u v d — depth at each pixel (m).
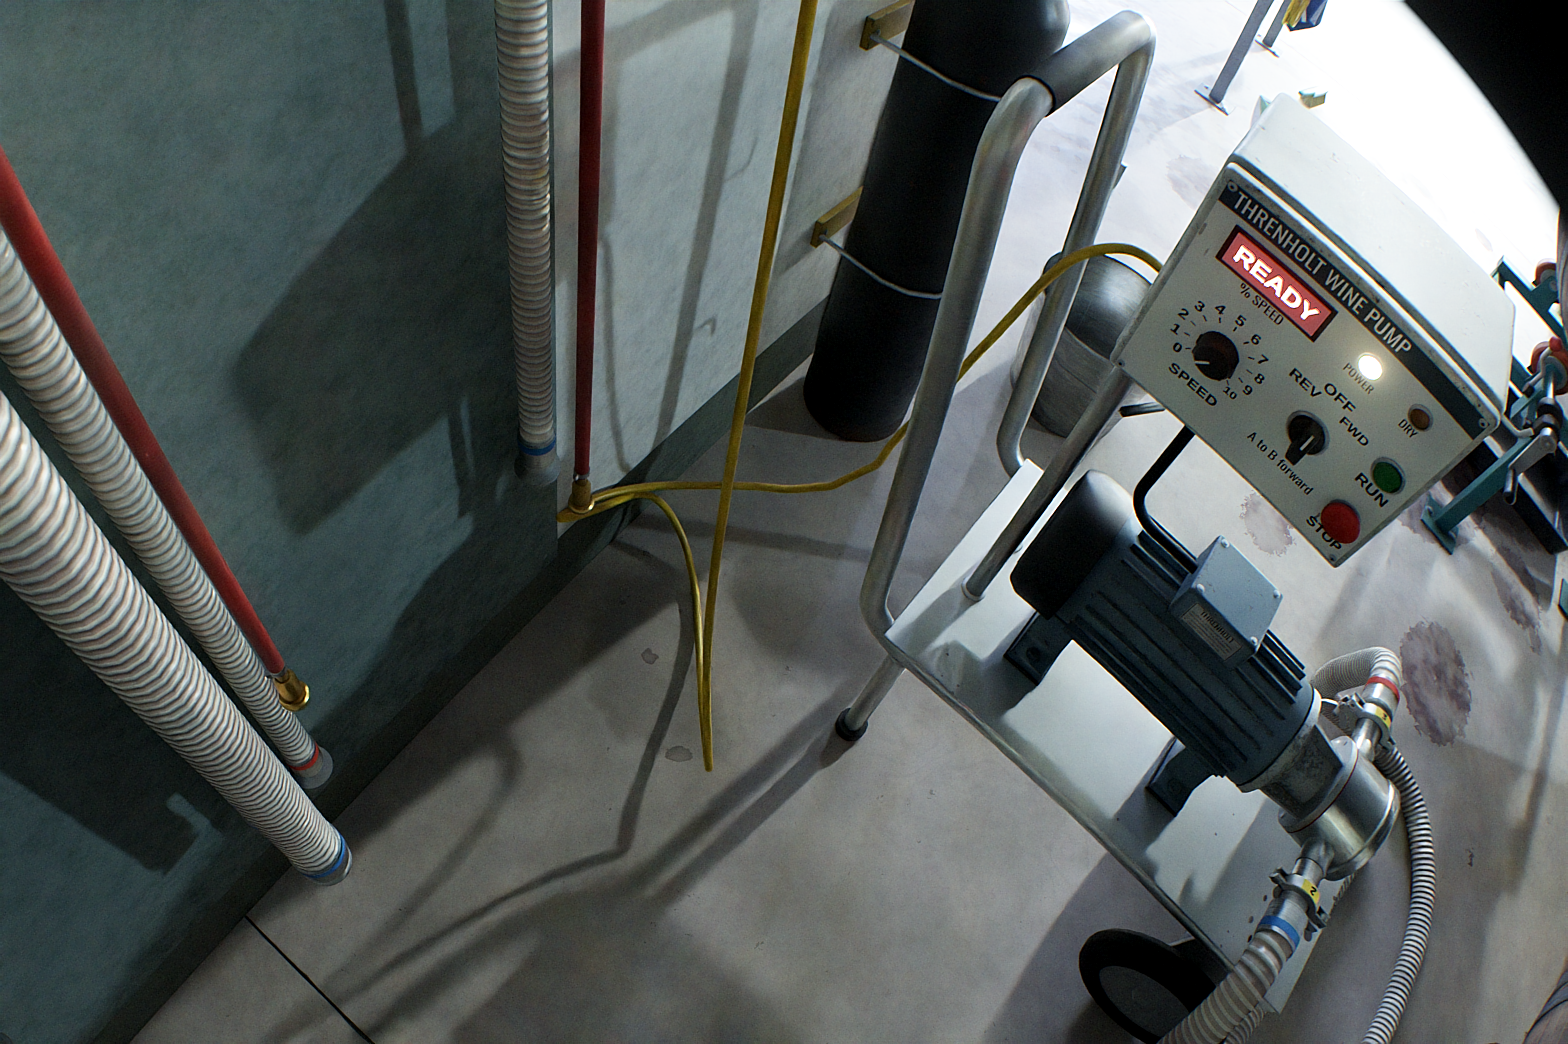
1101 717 1.162
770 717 1.472
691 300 1.141
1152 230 1.773
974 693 1.170
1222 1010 0.952
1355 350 0.496
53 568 0.419
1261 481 0.655
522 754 1.461
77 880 0.959
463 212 0.712
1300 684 0.934
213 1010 1.372
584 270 0.718
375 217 0.644
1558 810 1.425
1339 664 1.196
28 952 0.964
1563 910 1.370
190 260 0.546
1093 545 0.985
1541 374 1.148
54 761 0.800
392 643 1.189
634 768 1.454
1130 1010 1.293
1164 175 1.836
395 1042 1.361
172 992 1.370
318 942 1.395
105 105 0.408
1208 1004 0.971
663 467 1.489
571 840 1.429
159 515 0.642
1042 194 1.785
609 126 0.756
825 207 1.221
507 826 1.435
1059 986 1.368
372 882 1.416
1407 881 1.396
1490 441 1.666
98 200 0.456
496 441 1.037
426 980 1.382
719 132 0.886
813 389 1.552
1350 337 0.492
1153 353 0.652
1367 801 0.919
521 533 1.258
